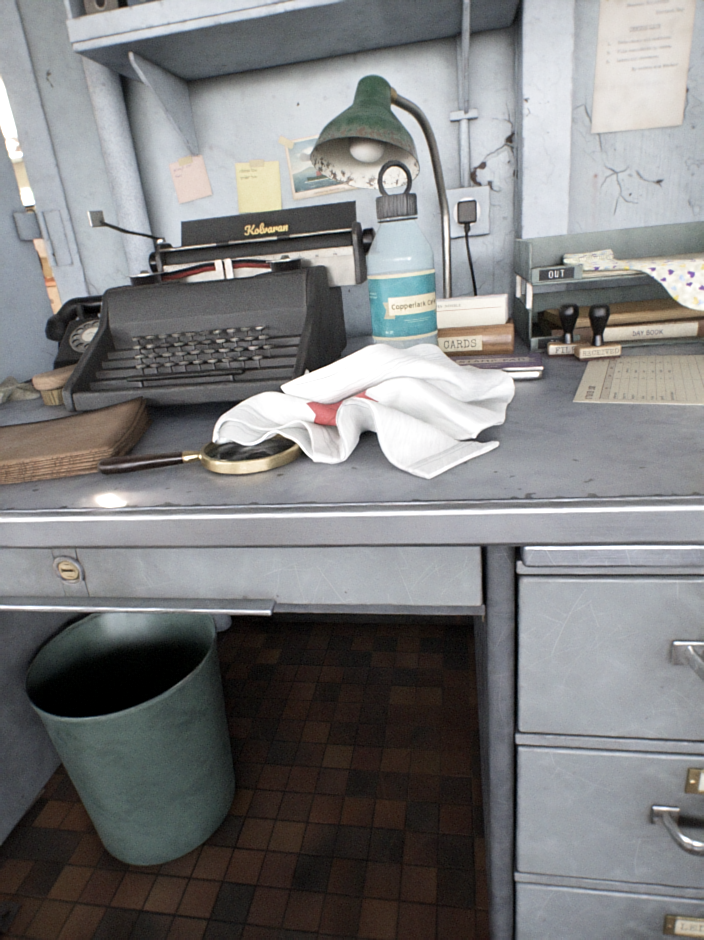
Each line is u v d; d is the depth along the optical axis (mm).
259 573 484
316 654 1398
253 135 1132
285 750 1140
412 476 450
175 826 924
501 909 585
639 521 380
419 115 843
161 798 891
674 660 442
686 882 530
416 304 573
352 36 965
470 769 1058
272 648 1436
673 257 902
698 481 392
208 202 1193
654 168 1044
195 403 683
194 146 1138
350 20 894
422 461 465
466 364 720
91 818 942
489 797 544
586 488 399
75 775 878
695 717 462
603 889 555
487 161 1084
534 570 438
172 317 770
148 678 1110
